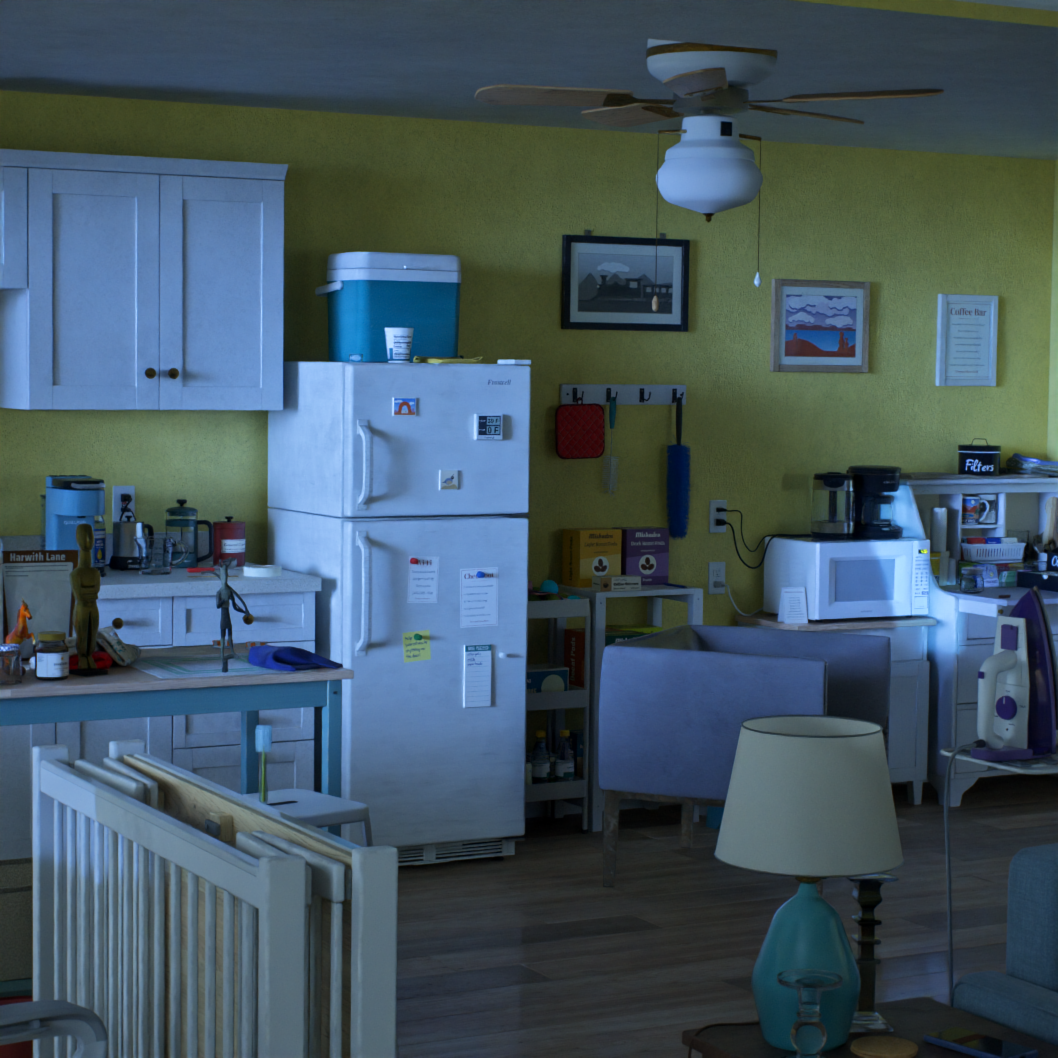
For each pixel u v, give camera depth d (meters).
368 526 7.153
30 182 6.967
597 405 8.225
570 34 5.840
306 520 7.402
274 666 5.230
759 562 8.655
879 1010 3.666
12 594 5.338
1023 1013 3.643
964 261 9.004
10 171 6.936
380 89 7.078
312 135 7.721
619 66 6.457
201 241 7.235
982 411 9.092
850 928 6.694
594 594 7.976
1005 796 8.789
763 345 8.600
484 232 8.039
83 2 5.416
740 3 3.767
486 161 8.024
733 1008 5.847
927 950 6.452
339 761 5.290
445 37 5.923
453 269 7.558
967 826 8.205
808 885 3.470
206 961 3.389
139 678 5.089
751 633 7.587
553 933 6.589
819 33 4.095
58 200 7.018
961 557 8.931
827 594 8.343
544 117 7.825
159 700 5.088
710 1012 5.808
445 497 7.269
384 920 3.249
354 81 6.884
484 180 8.026
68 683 4.997
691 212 8.420
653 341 8.381
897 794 8.802
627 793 7.131
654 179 8.339
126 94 7.301
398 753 7.251
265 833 3.454
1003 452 9.154
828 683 7.430
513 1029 5.637
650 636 7.382
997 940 6.575
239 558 7.503
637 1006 5.854
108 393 7.121
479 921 6.721
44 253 7.000
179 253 7.196
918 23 3.961
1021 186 9.109
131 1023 3.702
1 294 7.224
